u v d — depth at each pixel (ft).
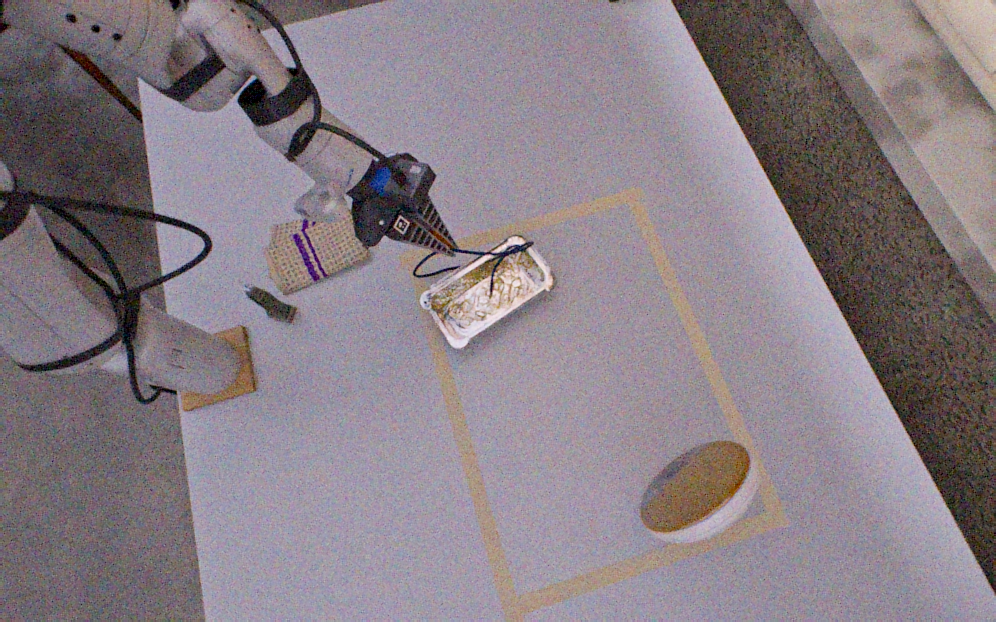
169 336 2.030
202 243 2.842
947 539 2.351
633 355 2.626
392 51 3.232
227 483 2.457
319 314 2.710
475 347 2.647
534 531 2.379
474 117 3.076
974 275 2.764
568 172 2.955
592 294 2.728
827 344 2.633
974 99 2.886
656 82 3.139
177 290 2.759
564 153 2.993
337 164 1.753
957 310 3.083
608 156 2.984
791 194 4.148
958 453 3.376
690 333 2.657
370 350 2.648
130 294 1.738
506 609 2.283
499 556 2.348
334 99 3.126
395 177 1.689
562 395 2.568
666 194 2.905
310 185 2.946
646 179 2.935
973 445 3.252
